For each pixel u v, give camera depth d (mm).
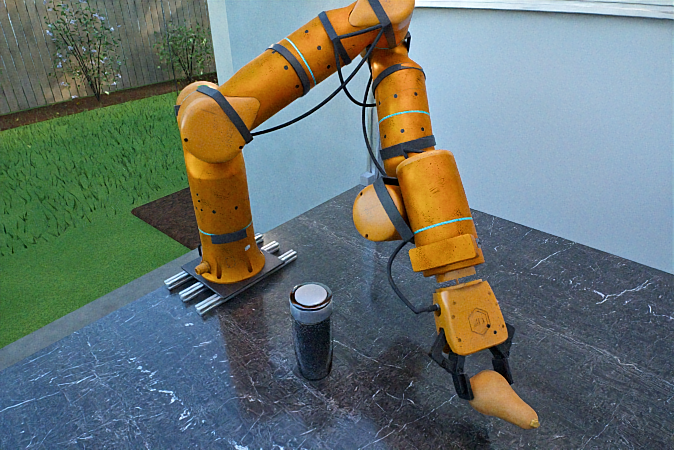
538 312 868
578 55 930
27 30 6289
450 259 583
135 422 651
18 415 656
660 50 822
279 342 807
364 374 736
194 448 613
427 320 855
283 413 668
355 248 1099
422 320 855
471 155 1218
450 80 1168
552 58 970
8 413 658
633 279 959
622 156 952
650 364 733
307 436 631
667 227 943
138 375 735
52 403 679
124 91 7630
